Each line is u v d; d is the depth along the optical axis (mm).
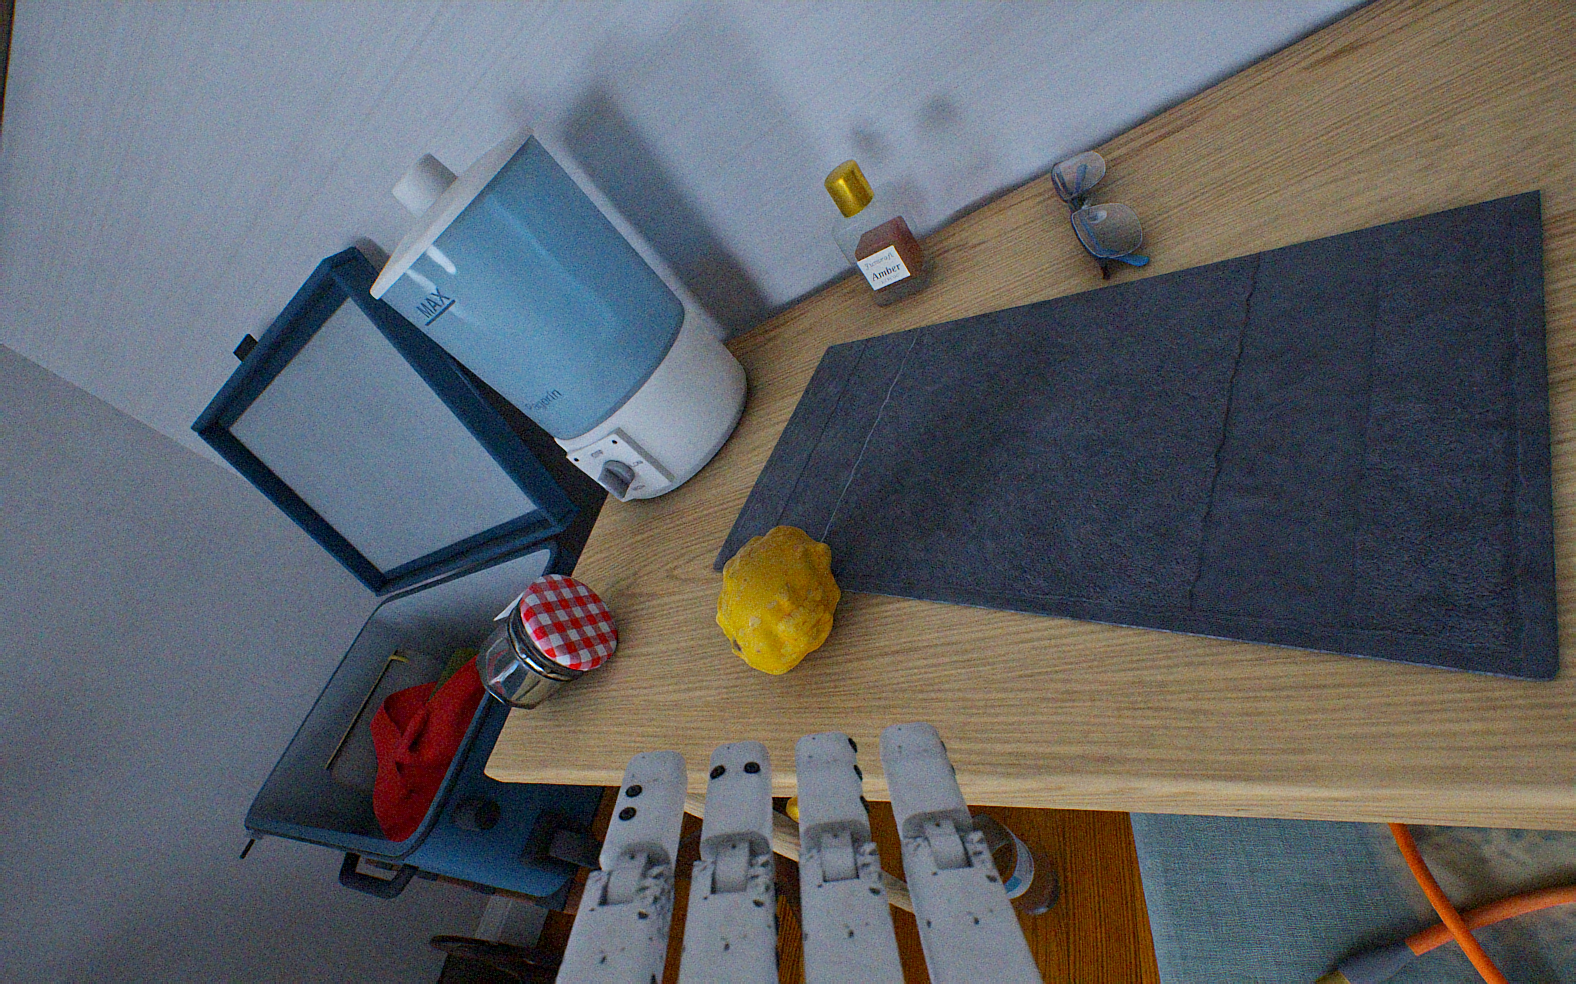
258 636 1133
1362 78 331
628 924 109
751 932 105
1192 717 216
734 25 448
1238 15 391
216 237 706
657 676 406
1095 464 294
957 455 352
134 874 960
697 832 834
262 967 1048
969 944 99
